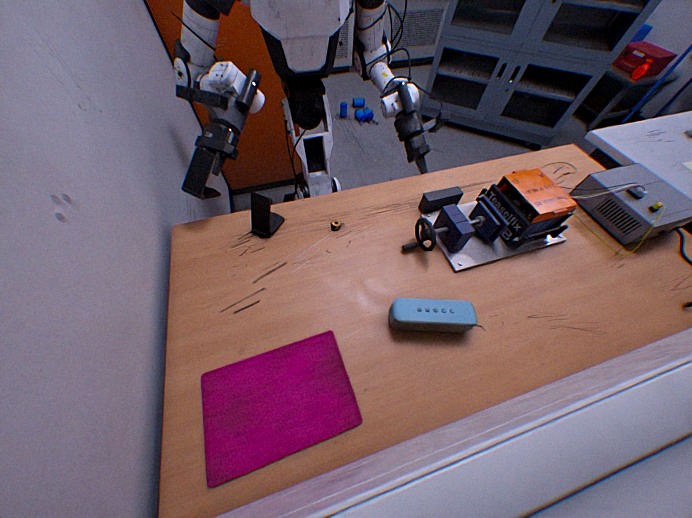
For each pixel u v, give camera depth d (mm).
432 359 570
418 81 3076
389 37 2915
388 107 864
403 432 496
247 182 1933
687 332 384
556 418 218
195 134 1358
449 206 687
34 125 403
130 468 422
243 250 715
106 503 366
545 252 731
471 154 2338
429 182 879
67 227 417
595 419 218
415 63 3270
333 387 533
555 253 730
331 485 244
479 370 559
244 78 693
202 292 645
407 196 840
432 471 198
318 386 533
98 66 619
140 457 448
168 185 852
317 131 2485
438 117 858
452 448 221
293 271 682
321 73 846
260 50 1309
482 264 702
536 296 657
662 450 208
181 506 435
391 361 566
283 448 477
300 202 817
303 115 971
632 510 157
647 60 2088
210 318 610
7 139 355
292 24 699
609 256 728
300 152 1023
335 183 1173
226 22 1187
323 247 726
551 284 676
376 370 555
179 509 433
